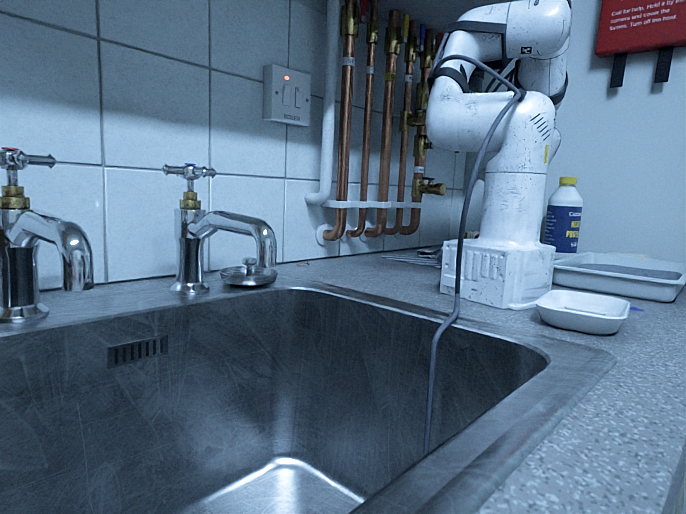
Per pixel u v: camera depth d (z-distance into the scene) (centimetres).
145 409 51.3
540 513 21.6
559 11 68.7
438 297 64.0
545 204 118.5
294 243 86.5
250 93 75.1
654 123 102.7
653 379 38.7
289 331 65.1
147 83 62.8
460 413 50.3
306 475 64.0
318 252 91.7
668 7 96.6
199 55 67.8
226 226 51.4
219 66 70.4
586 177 112.0
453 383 50.8
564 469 25.2
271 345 63.9
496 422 29.3
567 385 35.3
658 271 82.5
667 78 98.8
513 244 62.5
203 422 57.0
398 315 55.3
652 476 25.1
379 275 78.1
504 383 47.0
